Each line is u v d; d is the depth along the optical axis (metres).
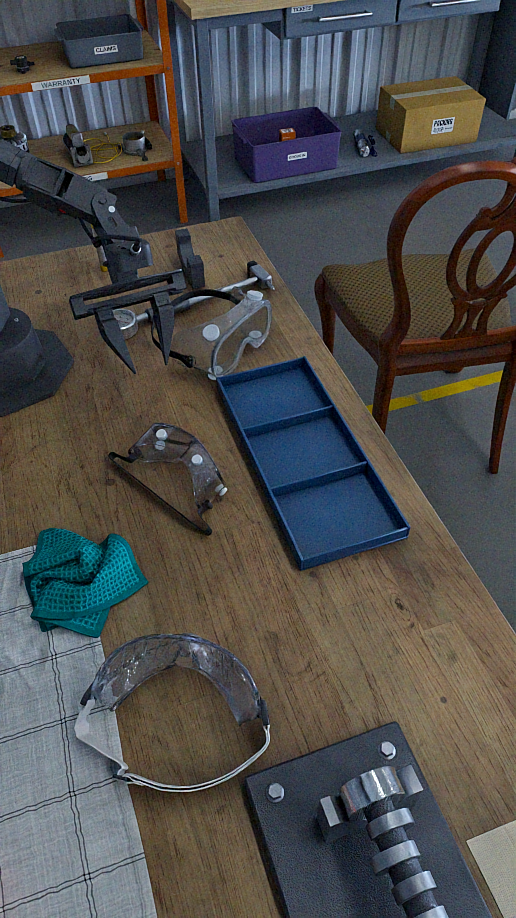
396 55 3.412
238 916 0.606
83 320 1.198
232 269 1.297
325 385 1.073
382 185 3.381
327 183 3.405
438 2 2.710
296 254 2.975
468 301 1.639
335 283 2.003
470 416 2.287
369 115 3.513
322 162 3.070
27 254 3.014
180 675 0.757
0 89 2.544
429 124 3.145
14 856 0.640
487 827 0.650
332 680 0.750
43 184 0.845
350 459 0.962
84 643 0.784
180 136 3.275
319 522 0.890
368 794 0.576
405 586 0.828
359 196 3.310
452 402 2.334
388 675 0.753
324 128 3.140
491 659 0.763
